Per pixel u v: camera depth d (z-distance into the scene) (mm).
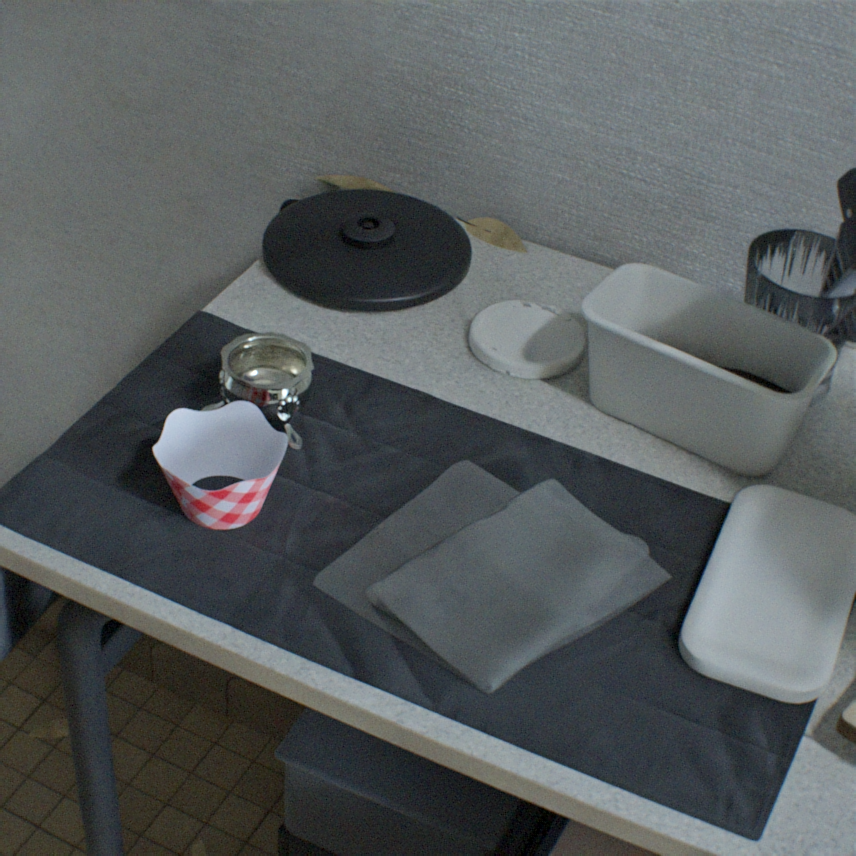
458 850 1245
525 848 1419
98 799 1109
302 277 1149
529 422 1052
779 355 1030
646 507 987
